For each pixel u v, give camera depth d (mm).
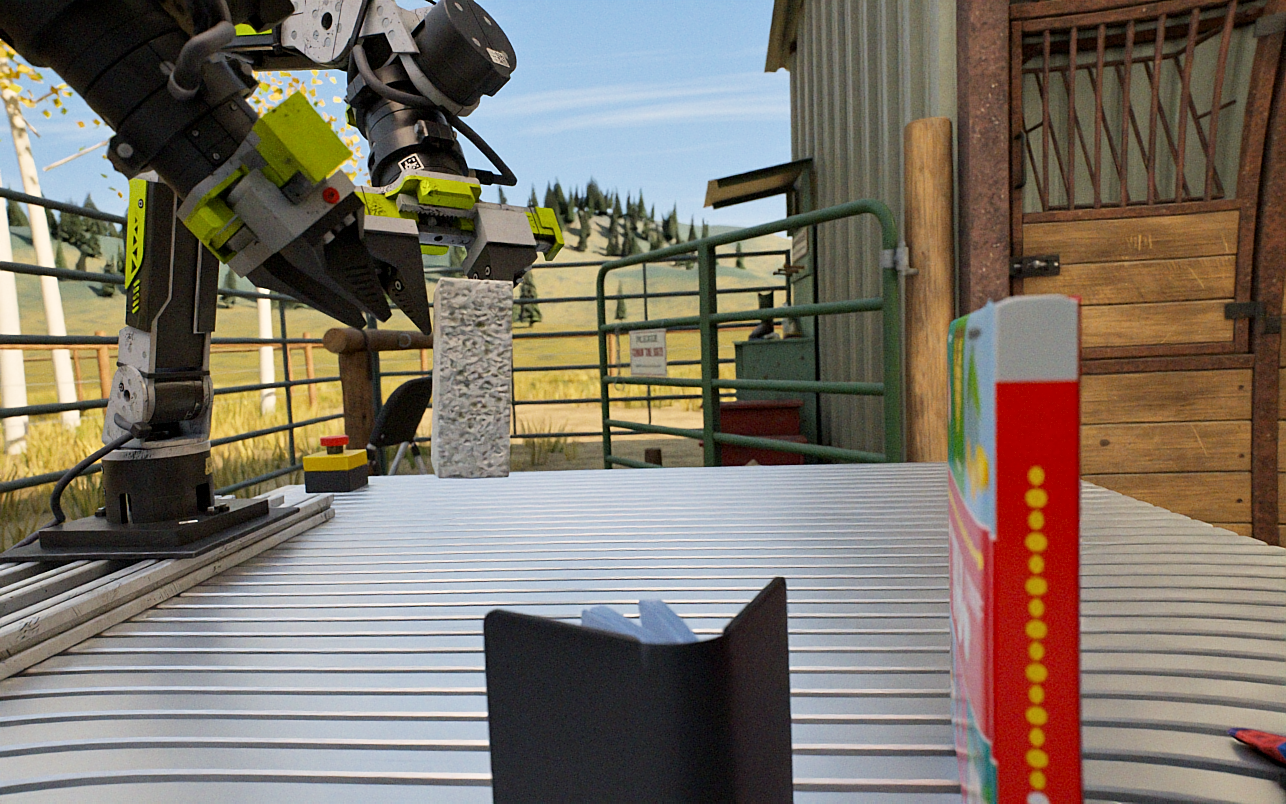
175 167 367
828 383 2476
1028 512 229
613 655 253
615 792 257
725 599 601
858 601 590
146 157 361
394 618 594
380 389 5871
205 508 778
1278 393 2273
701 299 3017
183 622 611
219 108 366
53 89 9942
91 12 339
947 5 2392
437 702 446
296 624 587
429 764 379
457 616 590
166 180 376
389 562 753
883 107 3195
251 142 339
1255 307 2252
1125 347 2294
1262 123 2222
